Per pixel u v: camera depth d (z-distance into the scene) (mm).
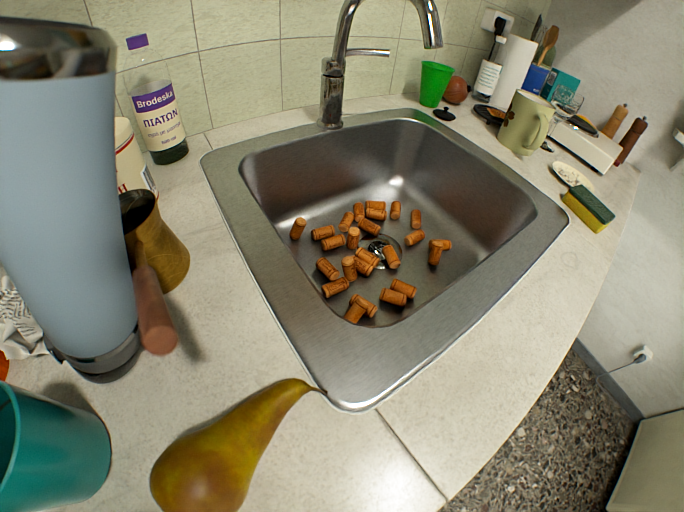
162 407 176
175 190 341
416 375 216
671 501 425
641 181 682
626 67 566
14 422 107
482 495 757
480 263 302
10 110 51
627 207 462
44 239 85
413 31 528
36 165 68
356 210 560
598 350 1042
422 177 607
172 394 185
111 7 221
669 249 654
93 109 81
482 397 206
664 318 719
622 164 657
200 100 405
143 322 98
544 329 252
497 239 493
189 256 267
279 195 499
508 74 650
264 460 165
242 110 468
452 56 648
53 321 111
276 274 268
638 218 735
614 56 581
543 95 771
